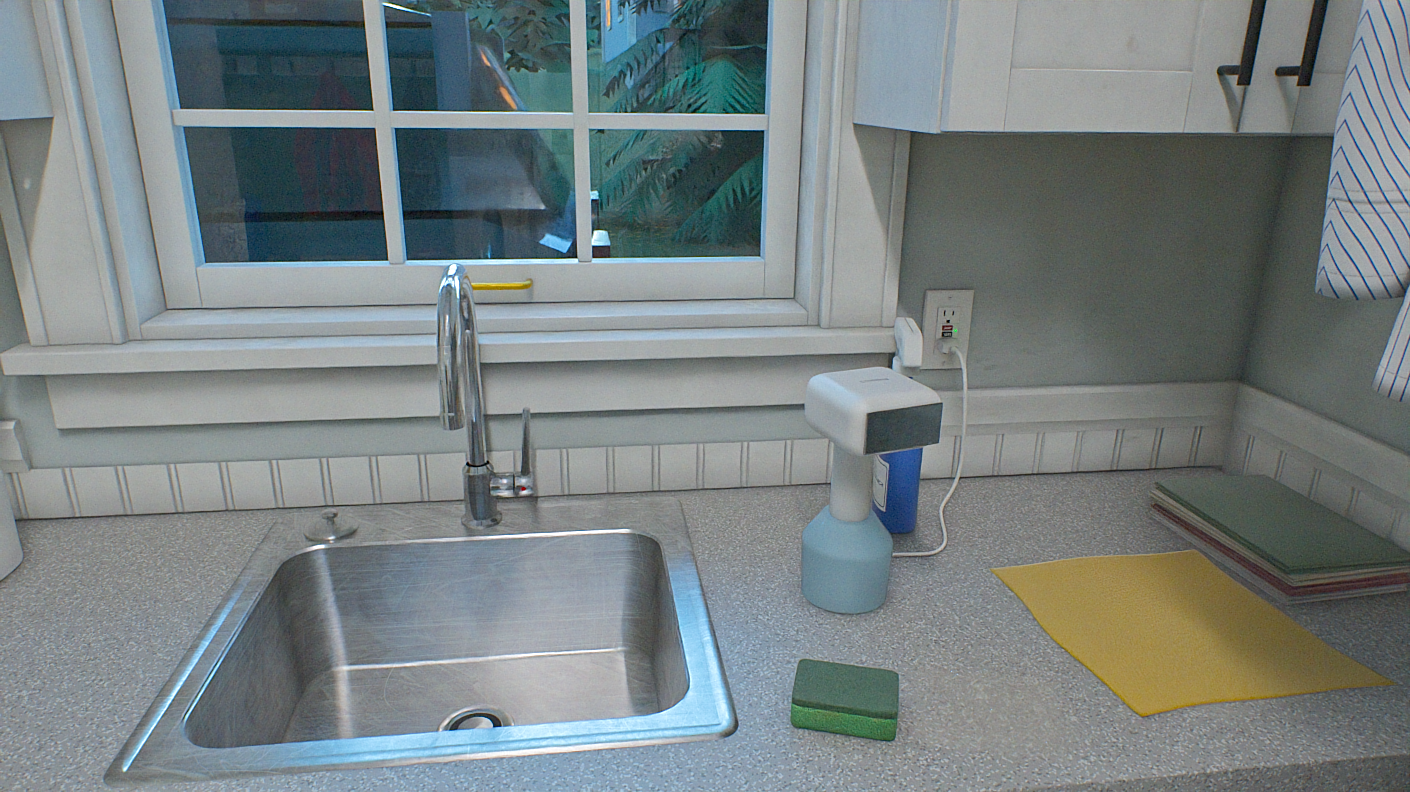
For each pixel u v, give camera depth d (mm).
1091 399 1338
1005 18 851
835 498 1004
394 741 801
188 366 1118
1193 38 889
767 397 1270
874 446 895
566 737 808
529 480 1188
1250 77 858
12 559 1071
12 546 1072
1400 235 533
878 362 1275
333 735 1062
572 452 1270
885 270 1230
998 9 848
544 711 1107
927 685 890
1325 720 847
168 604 1011
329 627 1165
